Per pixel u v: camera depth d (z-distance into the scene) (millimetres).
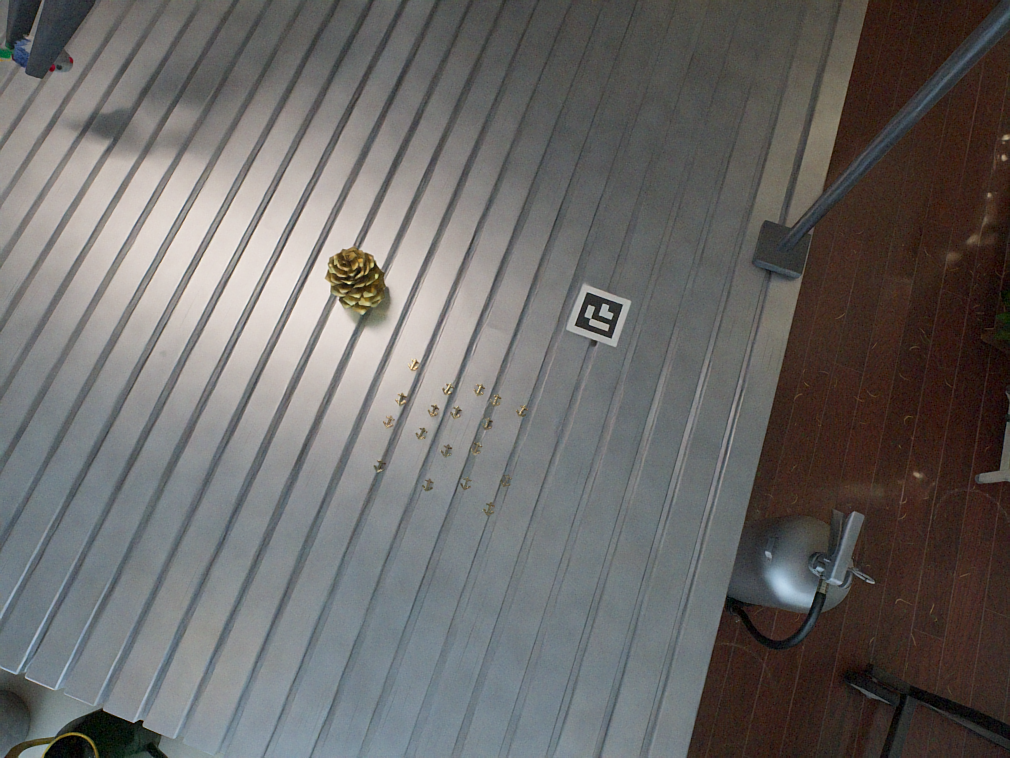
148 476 648
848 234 1685
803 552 1053
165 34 802
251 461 655
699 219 744
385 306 705
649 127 778
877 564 1450
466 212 740
